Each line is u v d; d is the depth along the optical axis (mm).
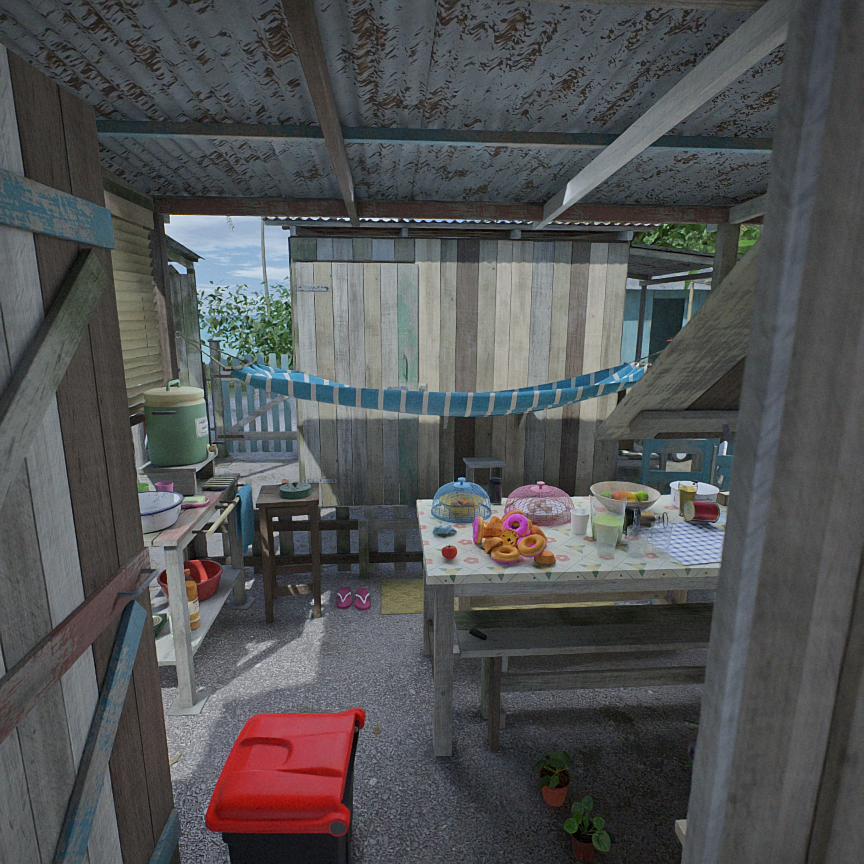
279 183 2920
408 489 4824
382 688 2503
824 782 496
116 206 2550
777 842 516
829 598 462
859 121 358
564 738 2207
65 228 1028
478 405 3158
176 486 2713
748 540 414
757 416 400
